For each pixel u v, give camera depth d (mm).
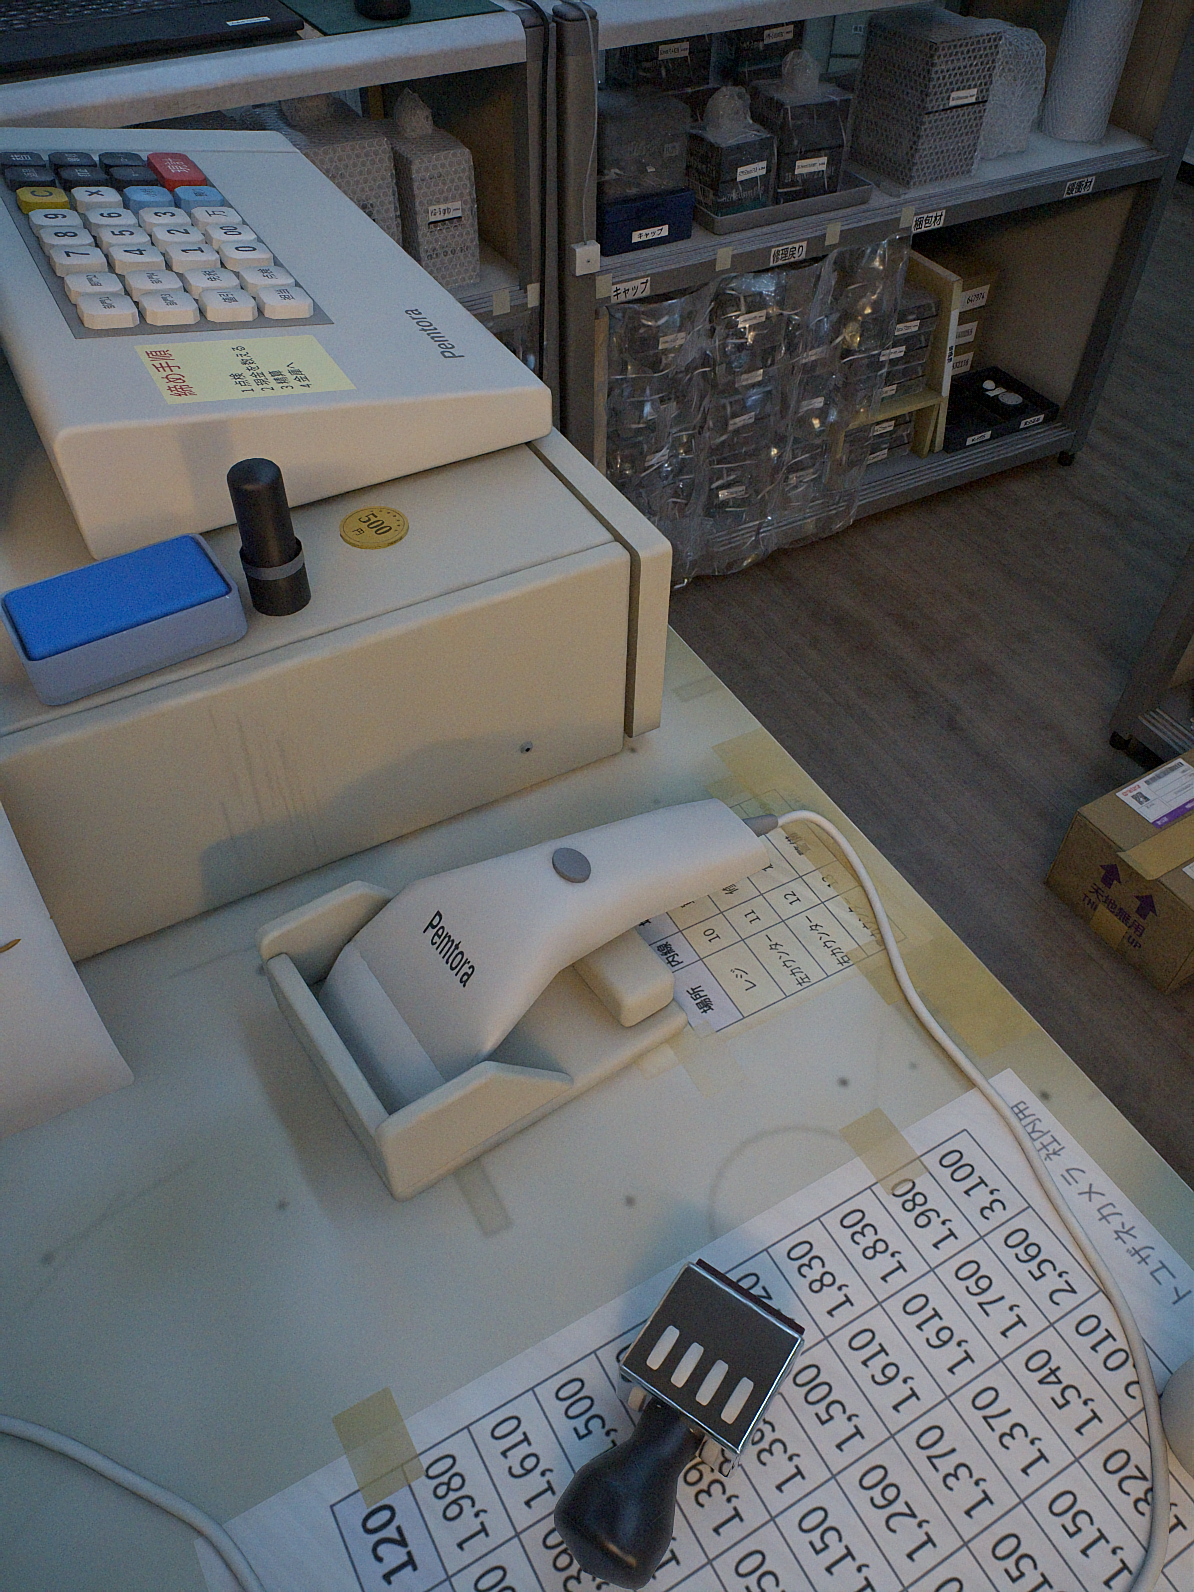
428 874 478
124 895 430
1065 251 2221
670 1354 326
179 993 438
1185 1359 352
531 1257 373
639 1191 388
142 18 1262
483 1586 312
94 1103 407
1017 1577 314
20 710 382
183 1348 353
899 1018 433
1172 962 1495
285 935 400
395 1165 360
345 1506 324
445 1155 375
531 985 379
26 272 479
